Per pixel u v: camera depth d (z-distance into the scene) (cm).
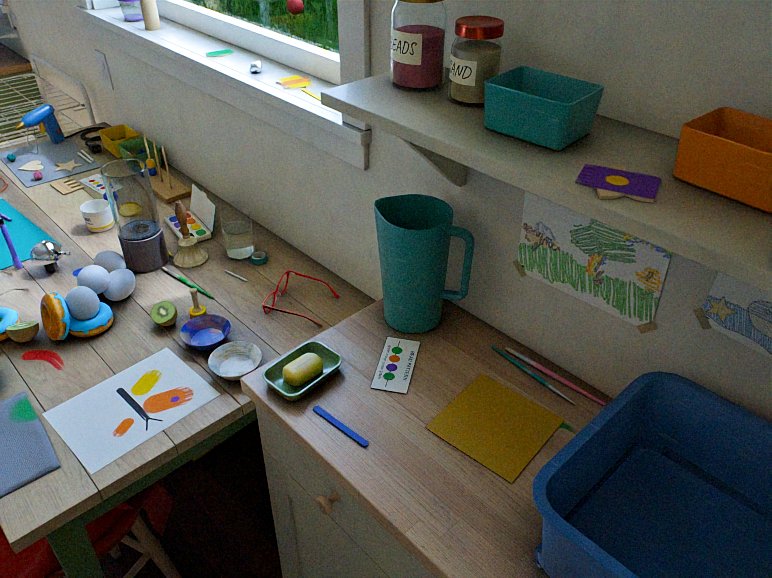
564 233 96.9
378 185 126.2
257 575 167.8
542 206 97.9
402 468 91.3
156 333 133.5
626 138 78.3
